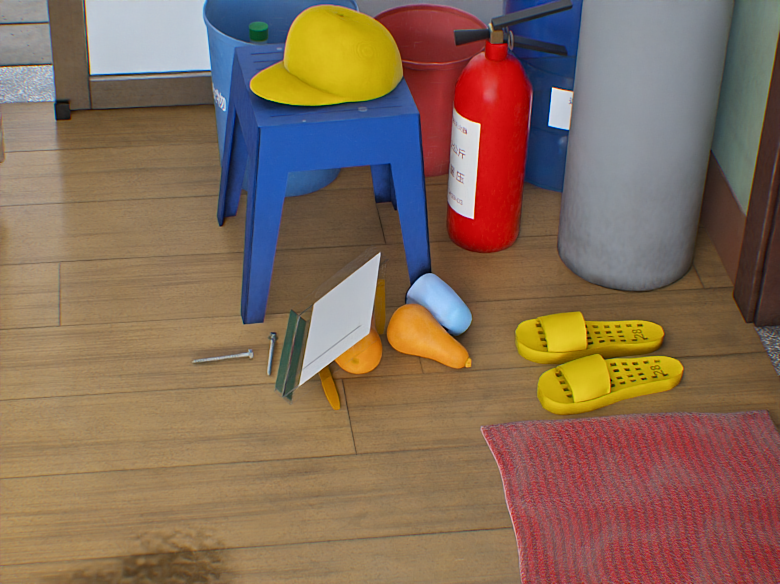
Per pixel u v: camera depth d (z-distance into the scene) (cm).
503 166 262.0
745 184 259.1
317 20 243.7
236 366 247.5
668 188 254.2
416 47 291.4
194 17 291.7
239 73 253.2
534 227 276.7
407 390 244.7
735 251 264.3
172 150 290.6
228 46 266.6
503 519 225.4
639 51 241.6
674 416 240.6
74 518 222.9
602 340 251.7
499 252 271.1
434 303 250.9
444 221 277.1
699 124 250.4
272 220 247.5
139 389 242.9
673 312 260.7
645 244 259.2
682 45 240.8
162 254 267.7
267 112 242.8
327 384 244.5
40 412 238.5
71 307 256.8
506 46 255.4
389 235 273.7
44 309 256.2
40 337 251.1
